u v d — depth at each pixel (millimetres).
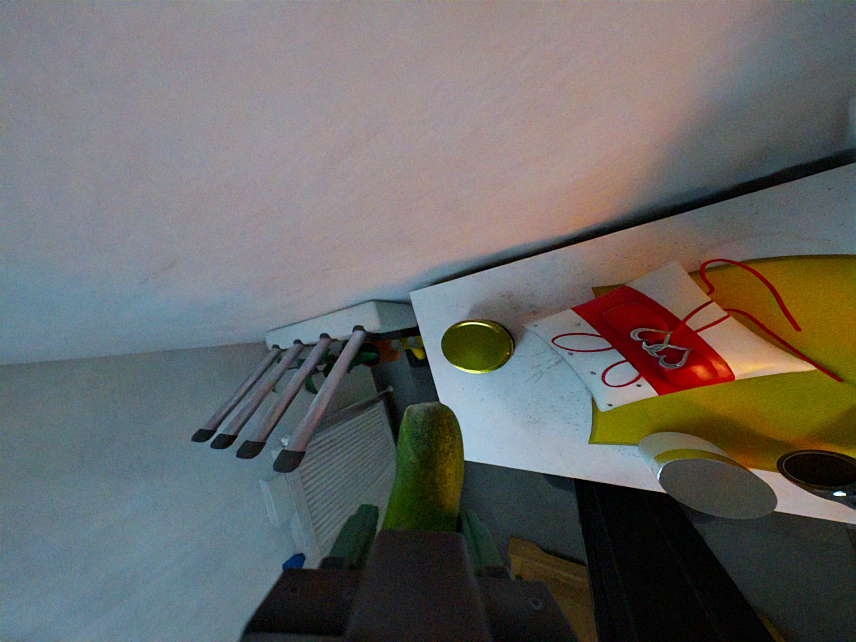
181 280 207
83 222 116
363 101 80
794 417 176
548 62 77
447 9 60
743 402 189
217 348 849
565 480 800
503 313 280
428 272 312
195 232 140
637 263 213
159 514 643
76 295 203
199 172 98
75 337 361
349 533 100
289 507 825
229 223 136
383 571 58
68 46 56
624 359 181
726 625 369
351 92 77
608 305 192
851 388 162
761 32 78
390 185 125
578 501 638
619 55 78
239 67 66
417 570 59
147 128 78
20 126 71
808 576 707
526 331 269
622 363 183
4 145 76
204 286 231
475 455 323
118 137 79
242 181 106
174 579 637
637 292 184
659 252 204
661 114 106
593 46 74
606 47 75
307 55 65
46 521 511
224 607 702
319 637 56
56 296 199
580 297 238
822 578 694
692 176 168
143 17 54
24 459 508
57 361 572
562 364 254
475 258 283
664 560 471
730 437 194
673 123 113
